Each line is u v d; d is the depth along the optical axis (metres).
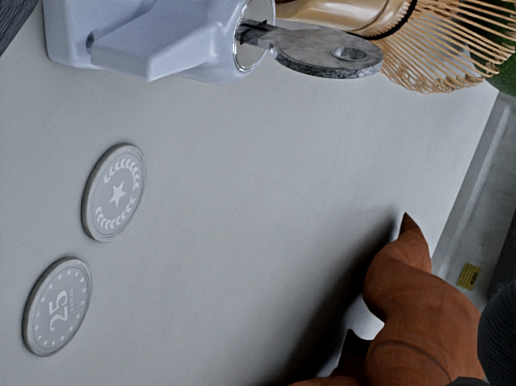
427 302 0.380
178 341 0.285
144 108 0.226
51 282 0.210
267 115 0.291
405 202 0.477
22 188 0.192
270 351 0.363
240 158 0.284
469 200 2.350
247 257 0.313
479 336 0.091
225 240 0.292
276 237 0.331
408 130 0.441
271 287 0.342
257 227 0.312
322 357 0.430
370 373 0.379
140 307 0.256
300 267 0.363
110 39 0.182
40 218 0.201
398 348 0.362
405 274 0.400
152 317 0.264
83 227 0.218
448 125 0.511
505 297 0.090
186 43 0.184
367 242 0.437
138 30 0.186
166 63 0.180
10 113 0.181
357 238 0.420
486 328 0.090
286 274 0.352
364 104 0.372
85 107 0.204
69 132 0.201
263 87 0.283
